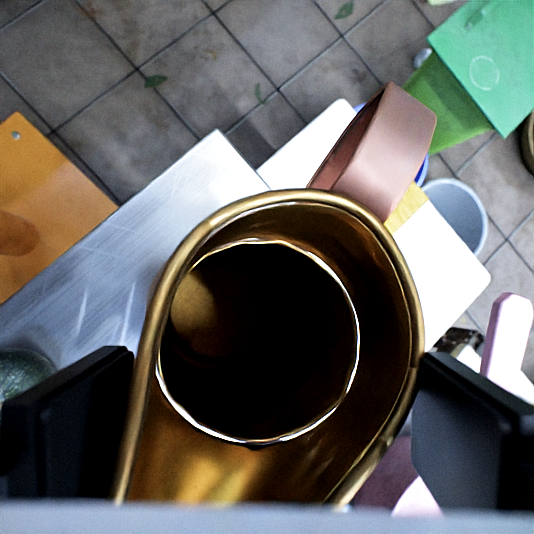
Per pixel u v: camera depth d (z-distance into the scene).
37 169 0.999
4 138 0.987
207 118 1.112
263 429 0.132
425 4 1.278
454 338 0.799
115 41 1.069
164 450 0.107
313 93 1.182
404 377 0.093
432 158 1.257
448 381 0.078
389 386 0.096
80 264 0.301
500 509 0.060
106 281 0.304
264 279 0.328
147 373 0.075
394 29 1.251
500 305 0.289
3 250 0.872
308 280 0.181
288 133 1.160
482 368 0.288
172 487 0.104
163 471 0.105
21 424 0.059
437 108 0.942
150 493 0.100
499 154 1.310
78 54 1.048
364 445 0.088
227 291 0.322
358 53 1.221
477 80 0.819
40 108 1.022
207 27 1.124
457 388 0.074
